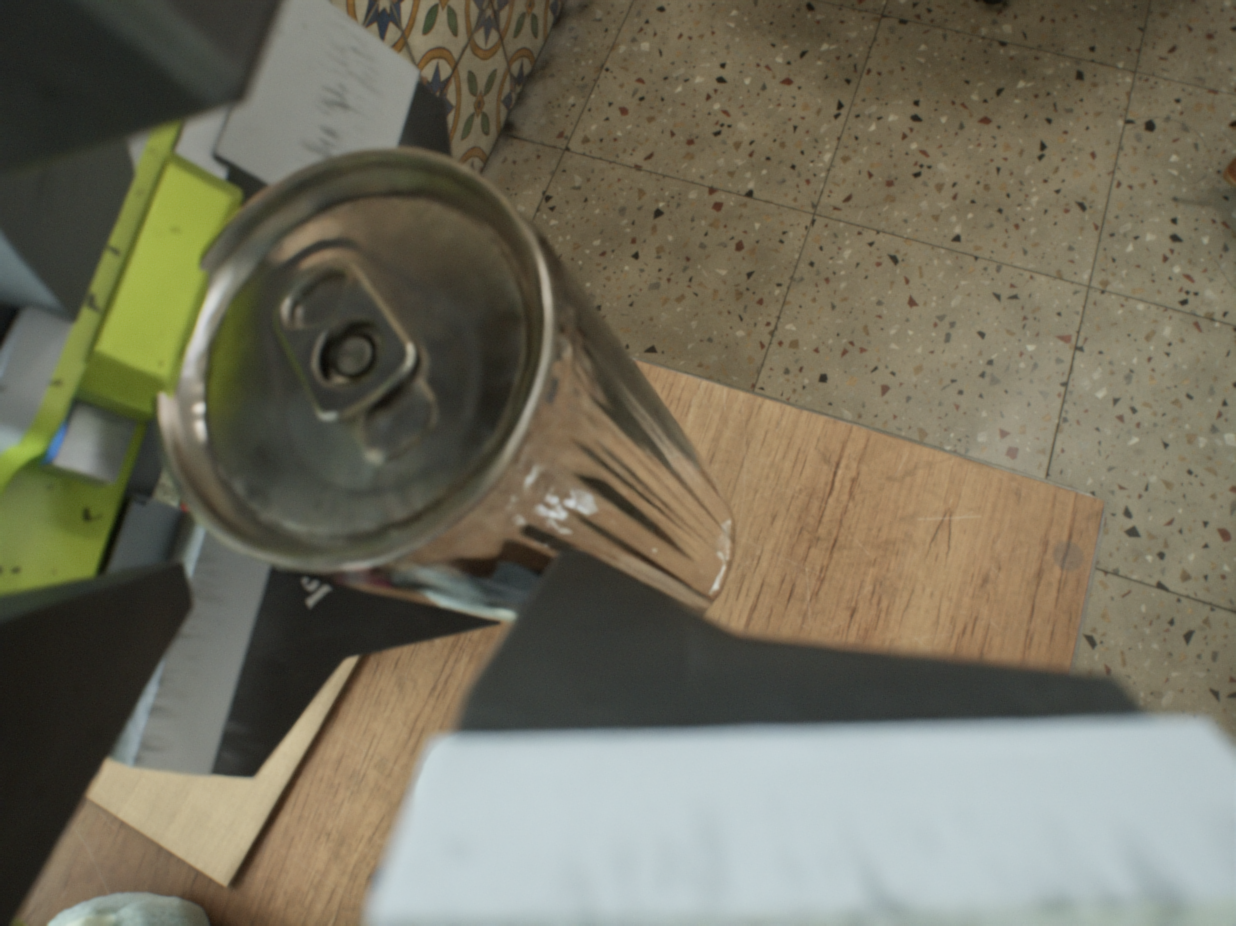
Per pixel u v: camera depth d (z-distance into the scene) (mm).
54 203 97
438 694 408
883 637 402
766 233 1334
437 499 109
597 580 86
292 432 117
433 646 415
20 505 123
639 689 52
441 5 1142
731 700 50
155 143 121
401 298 117
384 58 161
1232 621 1102
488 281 114
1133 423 1196
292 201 124
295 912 382
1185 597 1116
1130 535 1147
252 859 390
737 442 438
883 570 412
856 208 1337
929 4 1455
